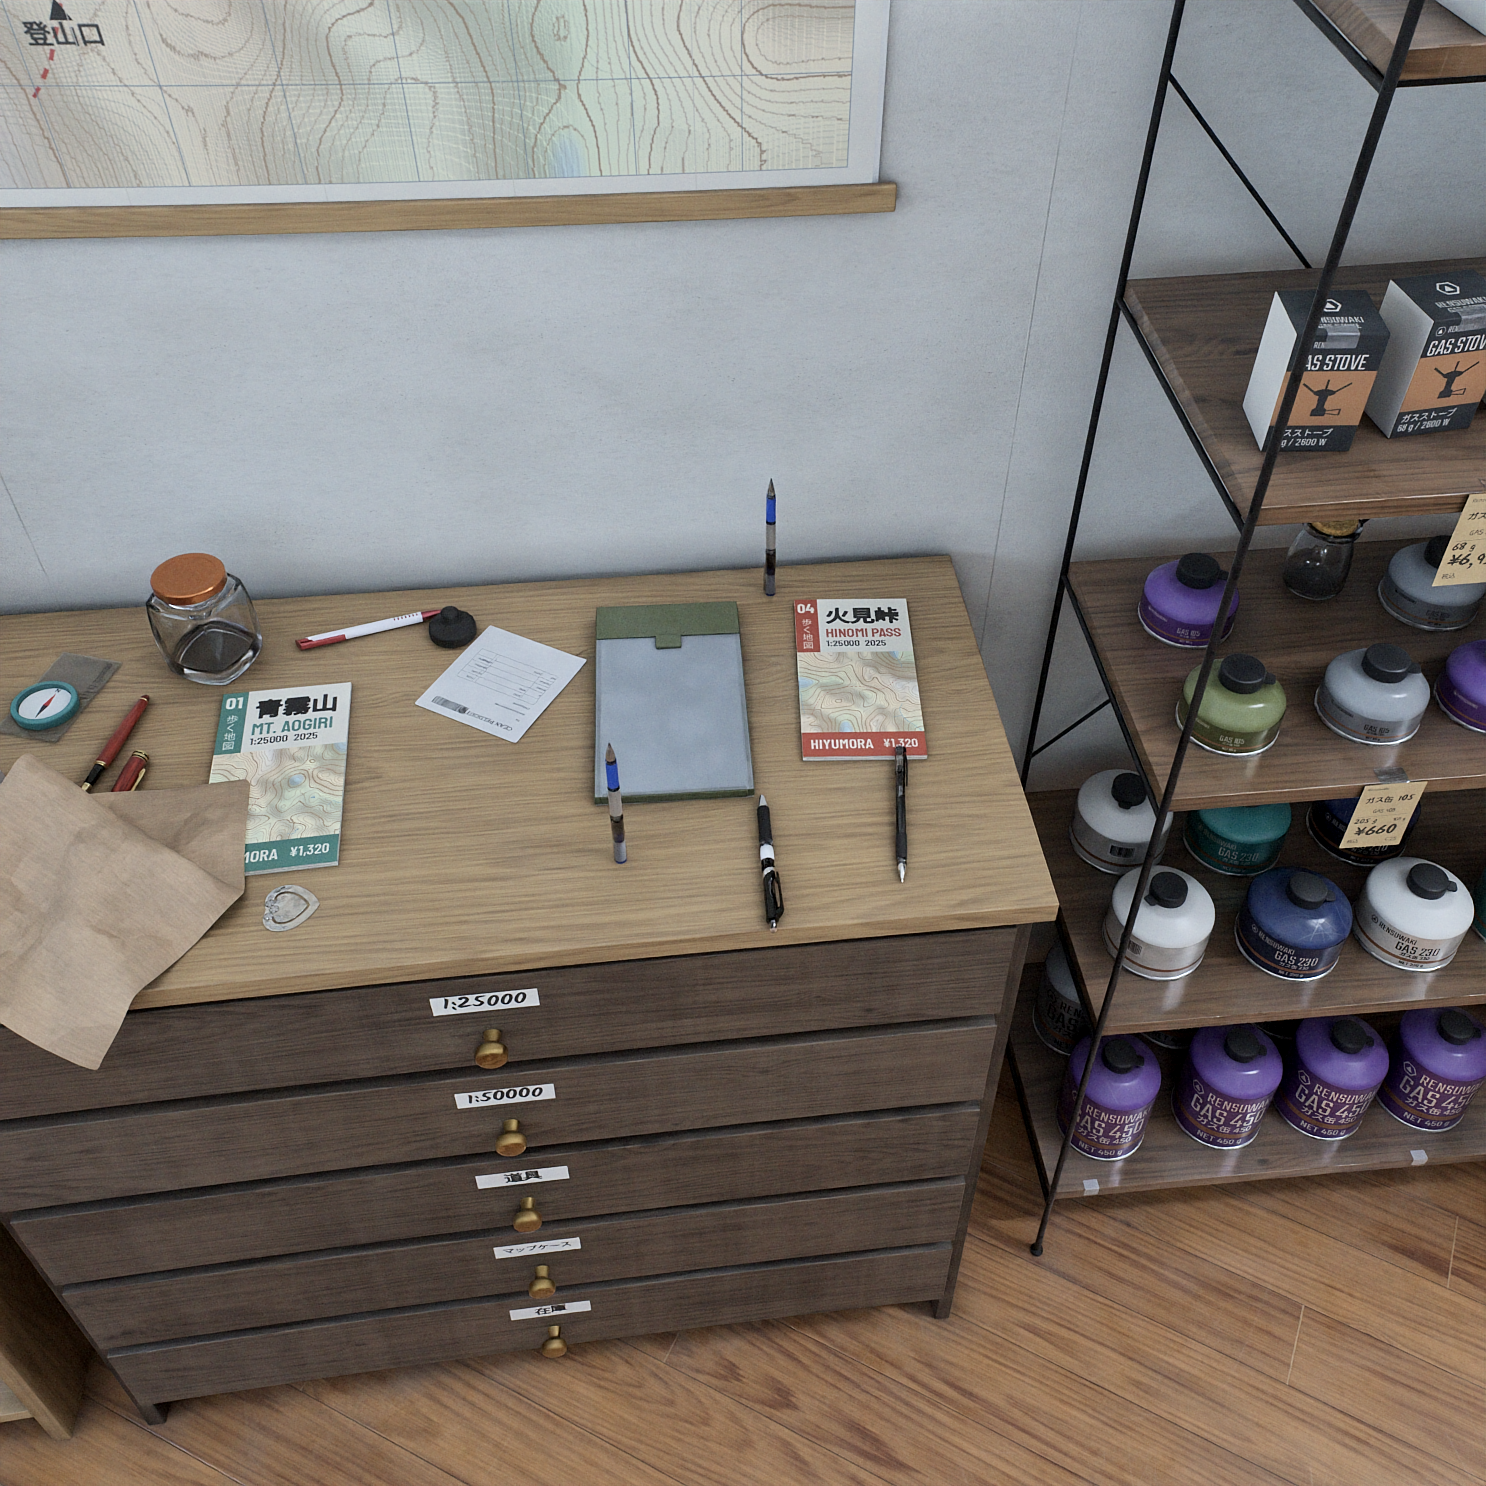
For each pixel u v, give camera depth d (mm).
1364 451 1118
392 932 1177
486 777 1295
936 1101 1425
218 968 1152
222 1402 1752
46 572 1422
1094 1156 1823
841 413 1403
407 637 1420
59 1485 1695
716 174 1218
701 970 1226
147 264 1221
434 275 1255
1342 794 1315
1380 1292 1866
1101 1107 1749
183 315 1255
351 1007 1200
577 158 1195
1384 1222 1929
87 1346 1779
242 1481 1695
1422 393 1105
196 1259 1451
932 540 1528
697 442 1406
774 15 1137
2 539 1391
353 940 1172
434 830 1252
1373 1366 1804
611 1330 1689
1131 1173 1816
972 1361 1793
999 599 1598
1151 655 1421
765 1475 1702
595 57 1142
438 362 1313
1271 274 1302
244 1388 1662
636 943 1176
